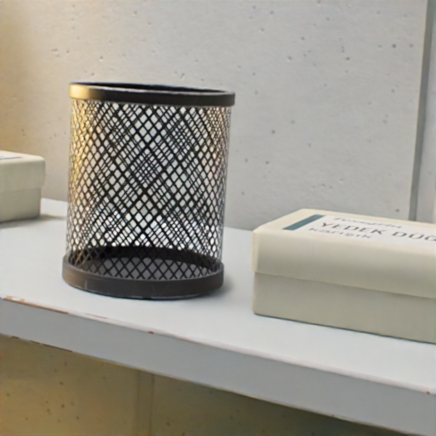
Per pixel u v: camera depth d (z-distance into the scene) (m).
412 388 0.369
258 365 0.399
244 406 0.708
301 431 0.688
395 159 0.633
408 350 0.413
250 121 0.679
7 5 0.769
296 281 0.444
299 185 0.667
